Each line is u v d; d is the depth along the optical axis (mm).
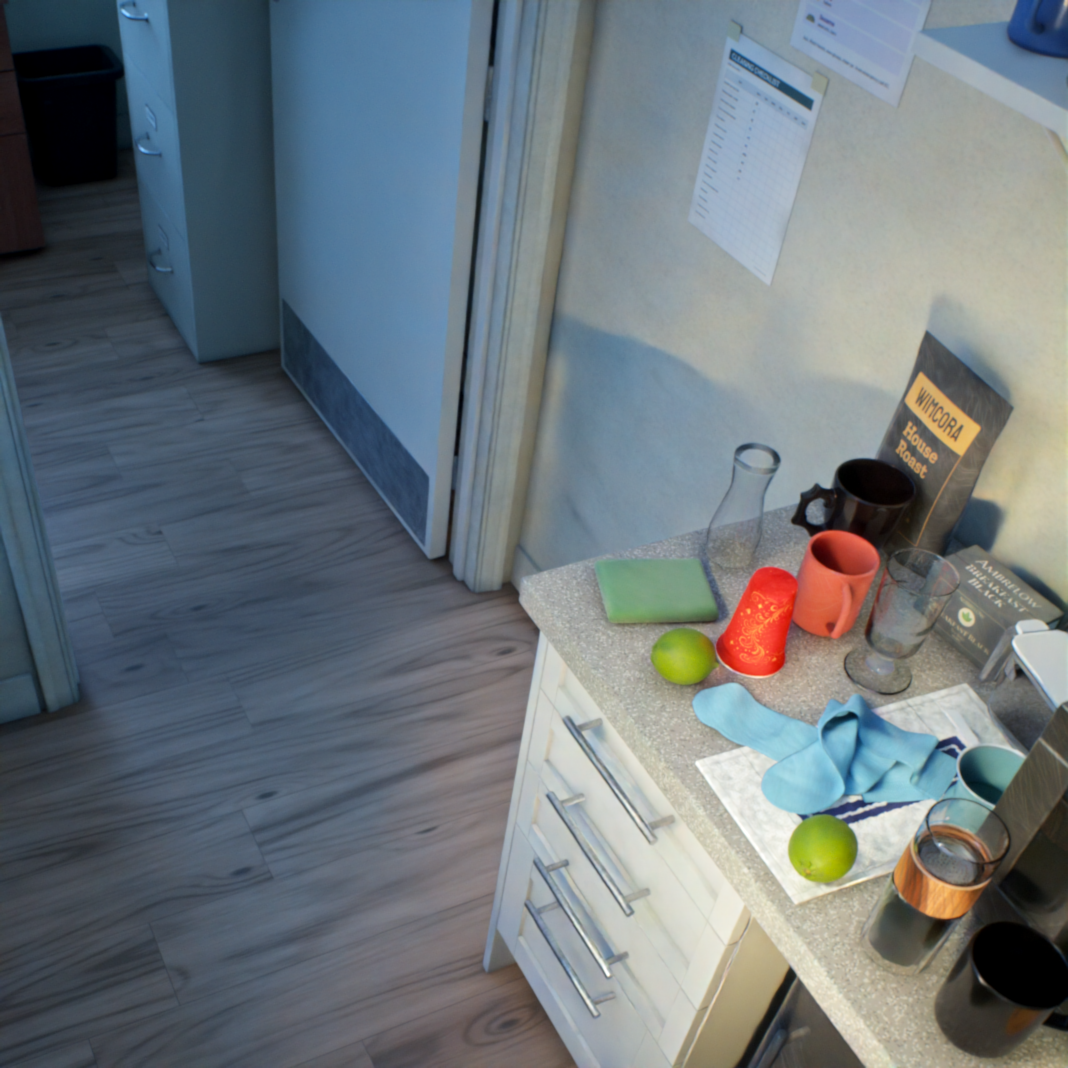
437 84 2165
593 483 2397
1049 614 1361
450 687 2614
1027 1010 995
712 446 2010
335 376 3039
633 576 1449
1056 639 1287
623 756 1469
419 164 2316
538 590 1456
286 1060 2022
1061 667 1259
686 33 1775
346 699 2573
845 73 1527
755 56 1660
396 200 2448
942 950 1149
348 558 2875
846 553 1427
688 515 2131
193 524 2926
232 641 2668
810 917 1165
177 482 3030
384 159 2439
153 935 2166
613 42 1937
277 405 3276
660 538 2234
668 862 1425
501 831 2365
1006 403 1332
